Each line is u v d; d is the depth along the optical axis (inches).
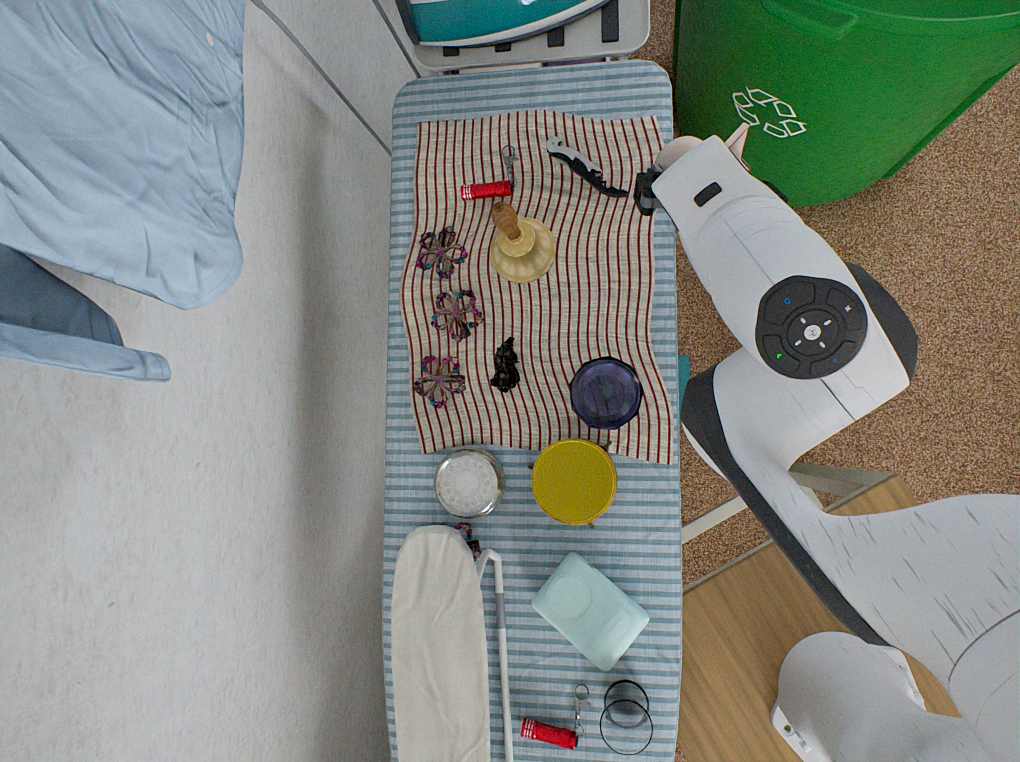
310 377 39.21
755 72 45.69
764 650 36.23
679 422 33.97
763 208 20.63
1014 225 62.60
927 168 64.31
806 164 54.91
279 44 36.21
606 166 33.74
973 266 62.82
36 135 15.95
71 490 22.36
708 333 66.05
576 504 30.61
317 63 37.78
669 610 31.27
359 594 45.85
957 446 61.57
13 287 18.78
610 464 30.46
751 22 41.46
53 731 21.55
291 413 36.95
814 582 16.31
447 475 32.10
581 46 35.62
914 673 34.98
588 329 33.09
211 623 29.69
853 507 36.21
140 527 25.47
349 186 45.10
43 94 16.59
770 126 50.90
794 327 17.53
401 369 34.44
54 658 21.62
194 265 21.35
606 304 33.07
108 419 23.98
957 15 32.61
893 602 14.45
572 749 30.73
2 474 19.91
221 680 30.36
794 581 36.32
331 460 41.82
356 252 46.11
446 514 33.35
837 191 61.41
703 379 22.17
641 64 34.05
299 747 37.37
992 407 61.42
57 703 21.71
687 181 21.48
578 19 35.43
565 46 35.76
